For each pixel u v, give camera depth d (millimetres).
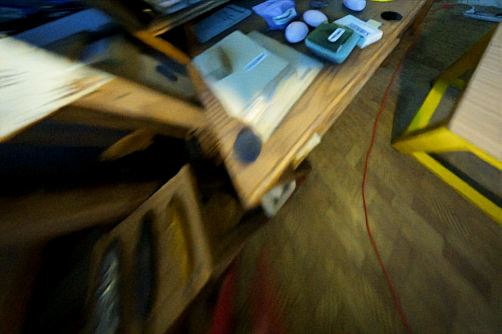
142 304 243
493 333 336
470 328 344
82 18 487
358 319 374
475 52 508
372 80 830
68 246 439
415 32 979
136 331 237
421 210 478
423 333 349
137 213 342
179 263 267
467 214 457
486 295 367
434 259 414
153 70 696
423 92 735
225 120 295
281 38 450
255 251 480
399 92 756
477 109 291
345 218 495
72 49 267
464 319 352
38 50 293
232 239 341
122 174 449
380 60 590
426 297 379
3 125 138
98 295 254
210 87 363
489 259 399
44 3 429
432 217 464
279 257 463
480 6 1094
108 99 217
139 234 302
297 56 370
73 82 155
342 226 484
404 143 484
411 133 455
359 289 402
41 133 547
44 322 314
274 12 432
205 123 372
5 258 251
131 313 250
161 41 372
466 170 523
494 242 416
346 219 493
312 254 456
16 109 139
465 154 552
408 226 461
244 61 313
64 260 374
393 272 411
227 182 614
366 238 459
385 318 369
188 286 253
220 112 309
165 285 264
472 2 1141
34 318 292
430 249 426
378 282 404
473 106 296
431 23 1061
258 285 87
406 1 470
